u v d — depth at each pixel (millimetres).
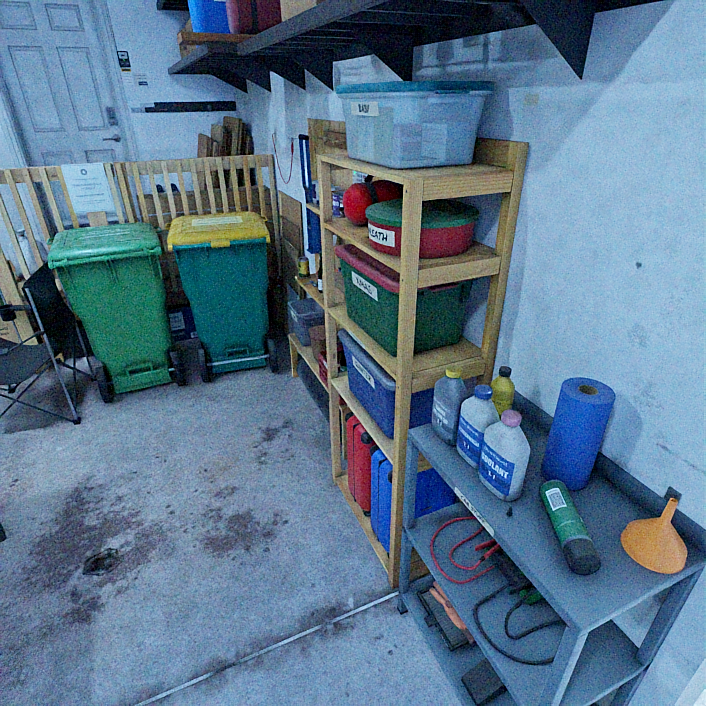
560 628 1310
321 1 1390
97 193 3185
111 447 2784
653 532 1003
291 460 2664
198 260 3009
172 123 4265
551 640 1282
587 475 1187
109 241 2835
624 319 1100
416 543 1566
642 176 990
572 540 998
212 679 1663
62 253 2674
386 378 1619
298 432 2887
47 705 1597
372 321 1658
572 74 1091
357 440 2016
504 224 1347
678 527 1075
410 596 1792
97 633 1812
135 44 3908
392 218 1347
